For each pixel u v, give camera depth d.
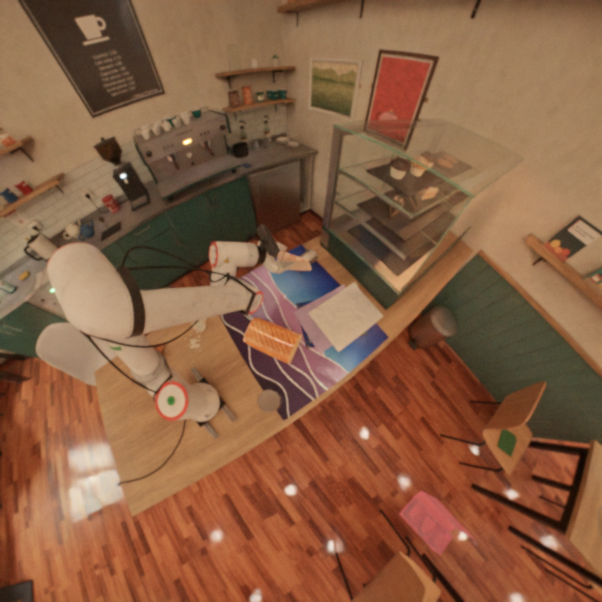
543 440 1.127
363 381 1.562
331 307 0.885
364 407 1.456
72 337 1.032
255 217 2.100
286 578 0.820
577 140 0.419
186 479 0.537
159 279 1.840
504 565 0.723
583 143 0.409
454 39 0.527
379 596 0.473
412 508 0.990
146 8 0.650
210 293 0.427
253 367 0.760
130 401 0.665
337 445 1.316
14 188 0.839
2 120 0.600
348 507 1.071
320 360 0.773
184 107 1.250
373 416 1.415
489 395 1.403
